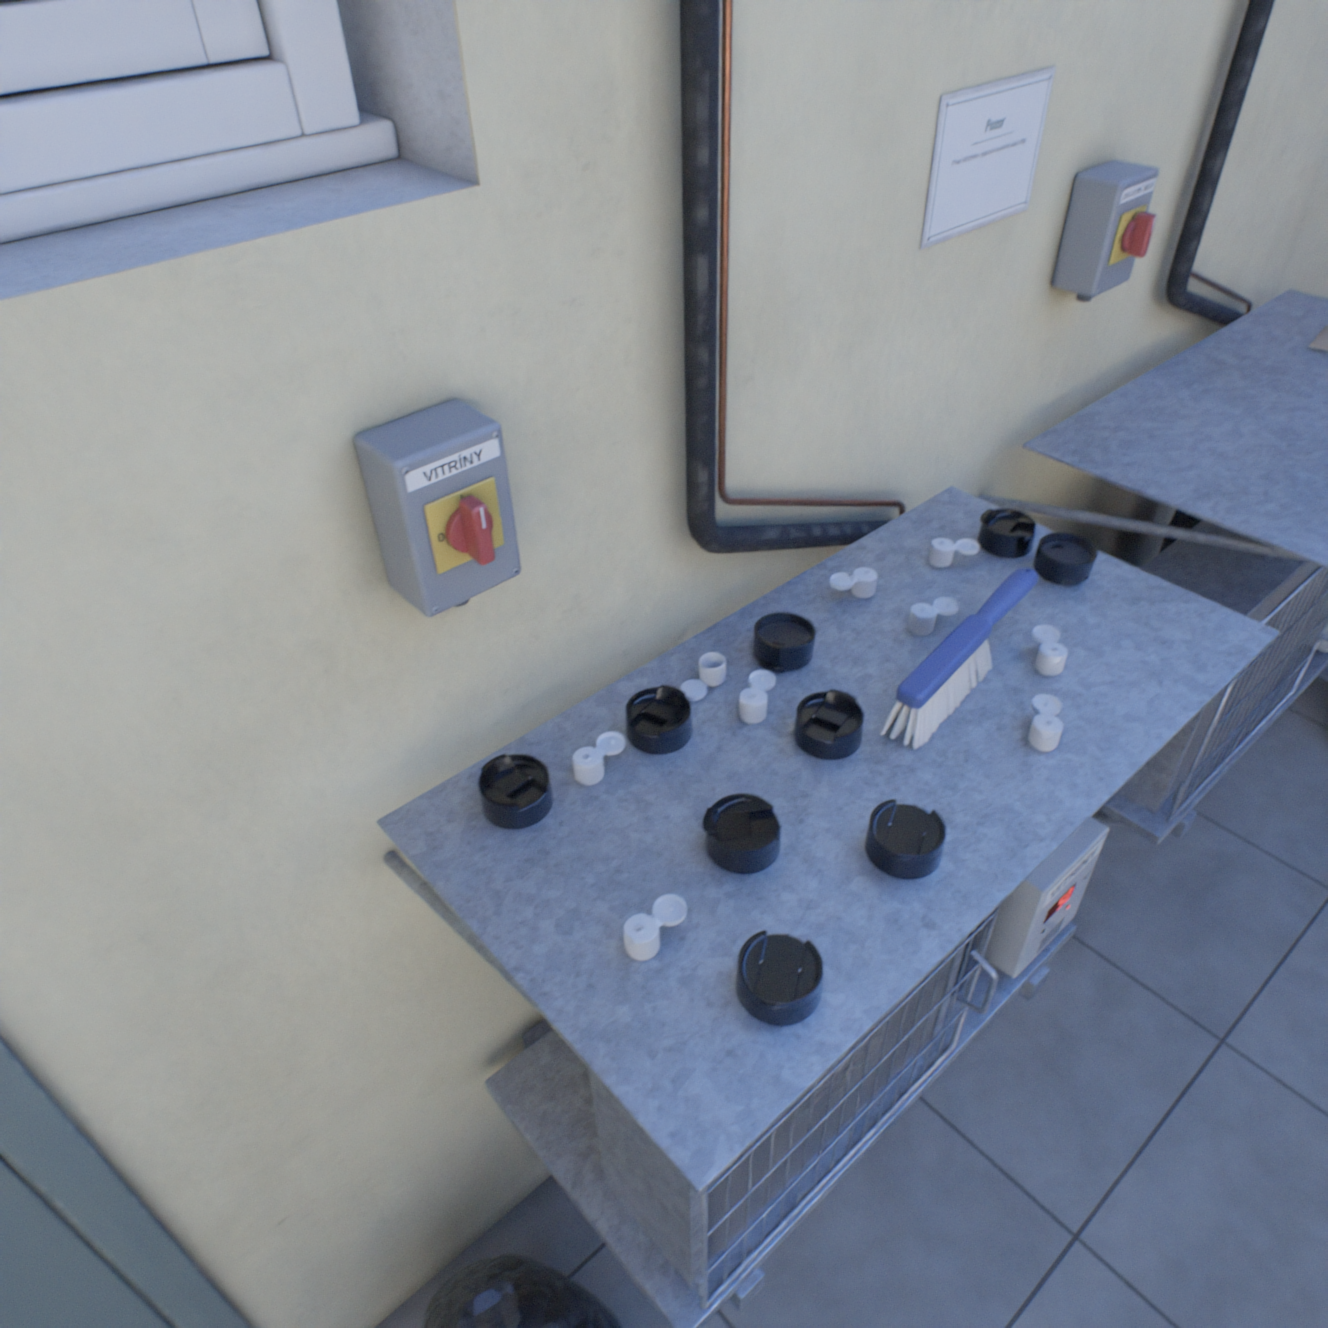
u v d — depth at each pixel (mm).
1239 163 1631
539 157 786
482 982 1281
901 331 1222
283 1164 1181
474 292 804
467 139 751
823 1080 1007
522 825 910
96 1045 909
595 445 972
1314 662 1948
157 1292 1118
